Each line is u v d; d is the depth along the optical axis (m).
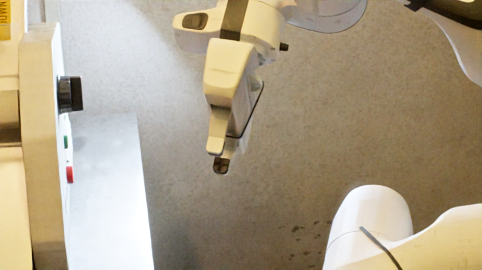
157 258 2.105
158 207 2.014
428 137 2.018
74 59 1.758
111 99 1.826
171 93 1.841
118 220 1.490
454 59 1.902
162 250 2.093
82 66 1.770
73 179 1.450
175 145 1.920
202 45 1.051
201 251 2.114
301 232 2.129
